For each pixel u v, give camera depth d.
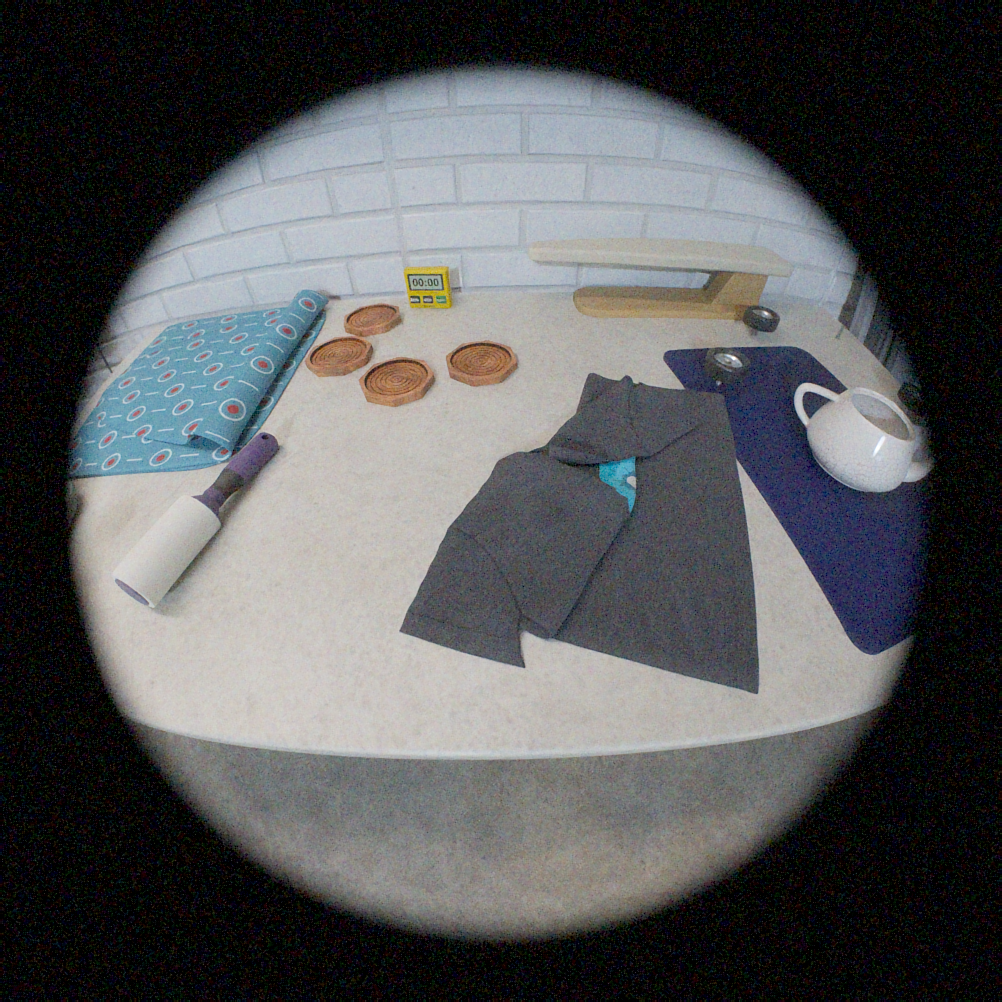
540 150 0.558
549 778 0.834
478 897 0.684
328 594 0.338
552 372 0.549
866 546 0.348
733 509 0.385
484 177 0.591
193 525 0.343
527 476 0.402
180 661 0.297
